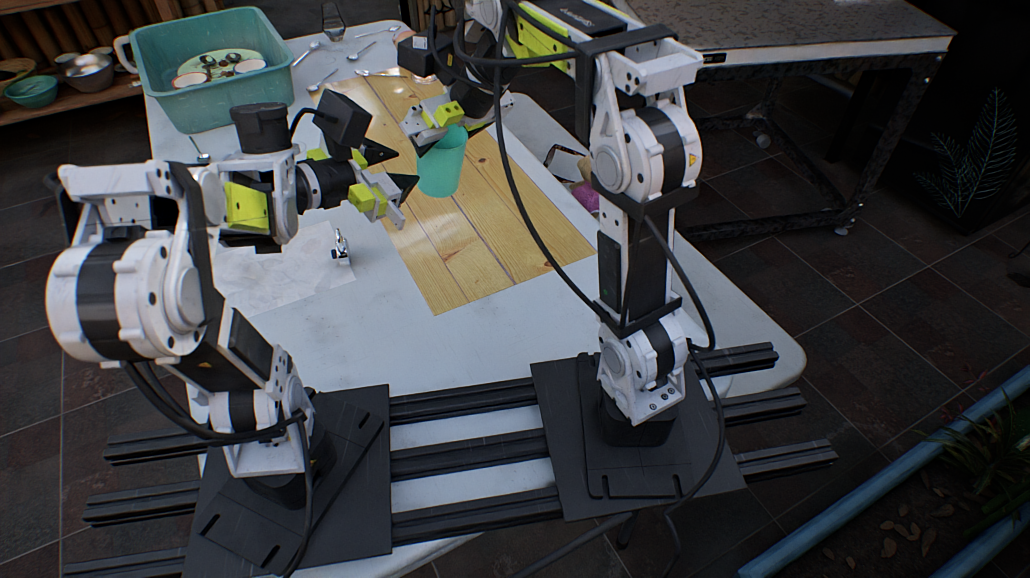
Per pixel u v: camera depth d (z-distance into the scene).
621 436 0.689
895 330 1.857
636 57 0.515
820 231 2.197
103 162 2.474
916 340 1.828
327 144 0.710
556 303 0.934
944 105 2.022
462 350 0.866
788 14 1.669
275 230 0.585
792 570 1.186
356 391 0.771
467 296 0.941
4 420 1.590
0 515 1.403
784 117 2.788
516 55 0.646
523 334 0.889
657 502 0.669
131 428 1.581
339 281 0.963
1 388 1.664
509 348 0.869
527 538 1.390
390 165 1.196
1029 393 1.492
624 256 0.552
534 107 1.959
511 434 0.736
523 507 0.670
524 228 1.060
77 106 2.302
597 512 0.660
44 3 2.034
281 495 0.617
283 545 0.620
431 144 0.780
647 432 0.684
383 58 1.546
